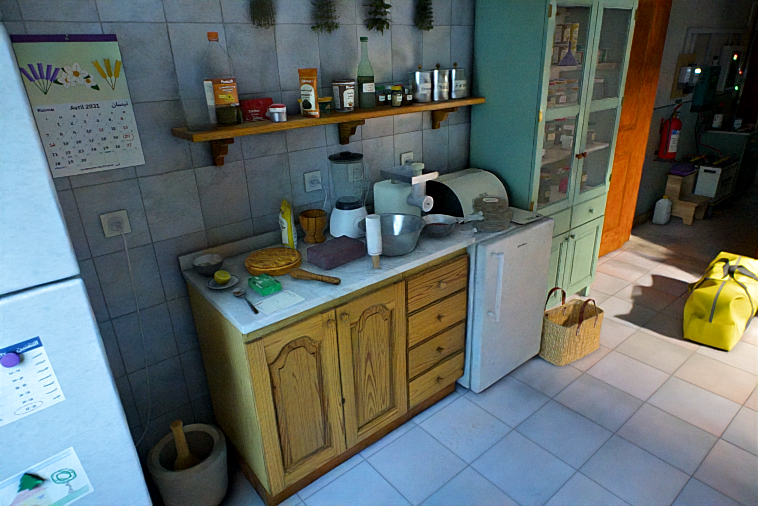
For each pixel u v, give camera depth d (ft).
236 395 5.777
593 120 9.832
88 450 3.684
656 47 11.526
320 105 6.315
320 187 7.121
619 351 8.977
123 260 5.659
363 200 7.763
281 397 5.462
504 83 8.026
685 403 7.616
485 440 7.046
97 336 3.495
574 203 9.244
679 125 13.930
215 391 6.593
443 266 6.664
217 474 5.977
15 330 3.150
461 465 6.634
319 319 5.474
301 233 7.091
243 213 6.475
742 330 9.080
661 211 15.071
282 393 5.437
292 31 6.201
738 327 9.027
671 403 7.627
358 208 6.832
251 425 5.617
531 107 7.756
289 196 6.861
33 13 4.522
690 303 9.150
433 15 7.621
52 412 3.439
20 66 4.562
